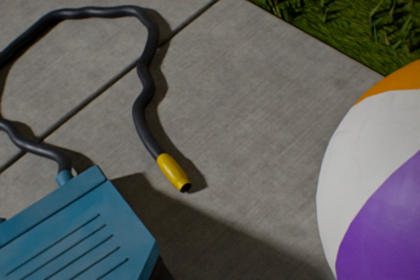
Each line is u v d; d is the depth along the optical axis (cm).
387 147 53.4
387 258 52.7
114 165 91.8
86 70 104.3
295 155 86.5
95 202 82.1
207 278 78.8
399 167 52.0
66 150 95.3
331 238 58.7
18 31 113.5
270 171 85.8
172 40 104.2
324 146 86.3
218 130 91.6
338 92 91.1
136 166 90.9
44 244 78.9
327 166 60.3
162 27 106.4
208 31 103.6
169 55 102.3
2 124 98.7
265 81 95.1
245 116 92.1
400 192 51.6
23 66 107.9
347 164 56.6
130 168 90.9
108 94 100.2
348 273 57.5
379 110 56.2
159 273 72.4
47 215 84.1
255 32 101.3
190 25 105.3
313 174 84.2
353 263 56.0
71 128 97.6
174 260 81.1
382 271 53.5
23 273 75.3
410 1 98.4
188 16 106.7
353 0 101.8
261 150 88.1
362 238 54.3
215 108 94.1
